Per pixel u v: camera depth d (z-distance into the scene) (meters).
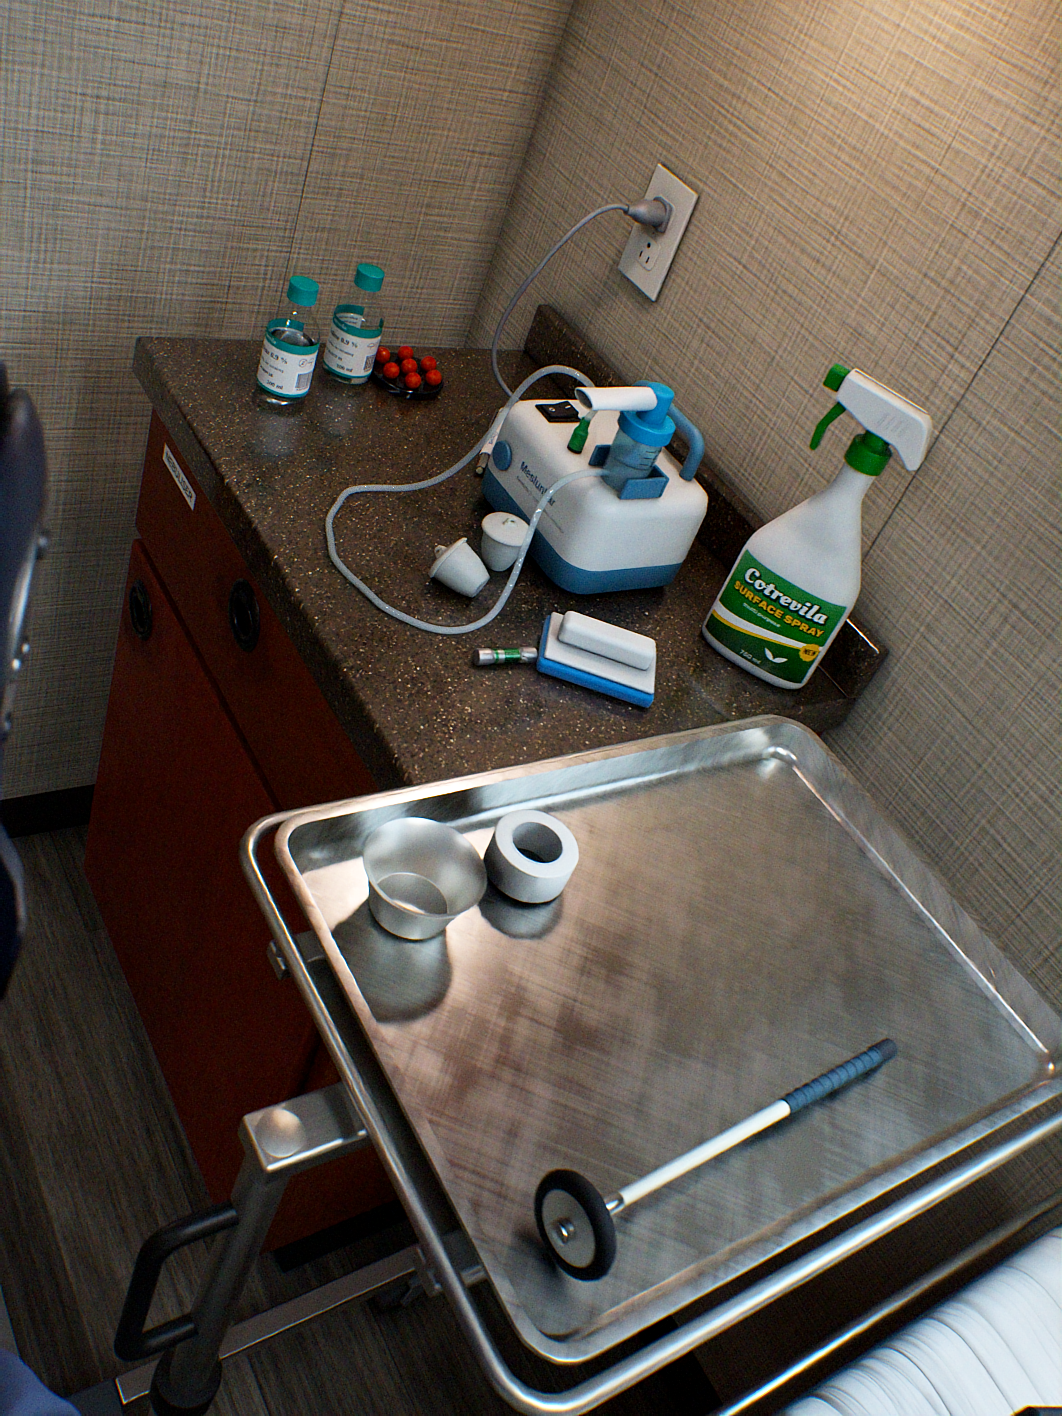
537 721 0.950
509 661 0.984
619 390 0.981
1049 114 0.915
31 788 1.725
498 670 0.981
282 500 1.057
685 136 1.216
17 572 0.233
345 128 1.292
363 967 0.674
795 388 1.143
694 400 1.252
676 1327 1.470
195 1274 1.418
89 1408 1.181
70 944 1.678
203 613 1.166
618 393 0.978
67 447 1.384
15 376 1.295
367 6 1.217
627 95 1.275
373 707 0.901
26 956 1.643
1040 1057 0.792
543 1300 0.571
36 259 1.222
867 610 1.108
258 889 0.674
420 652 0.965
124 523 1.495
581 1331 0.565
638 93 1.261
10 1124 1.475
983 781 1.033
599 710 0.985
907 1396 0.724
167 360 1.164
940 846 1.077
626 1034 0.699
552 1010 0.694
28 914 1.690
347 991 0.630
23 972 1.625
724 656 1.097
